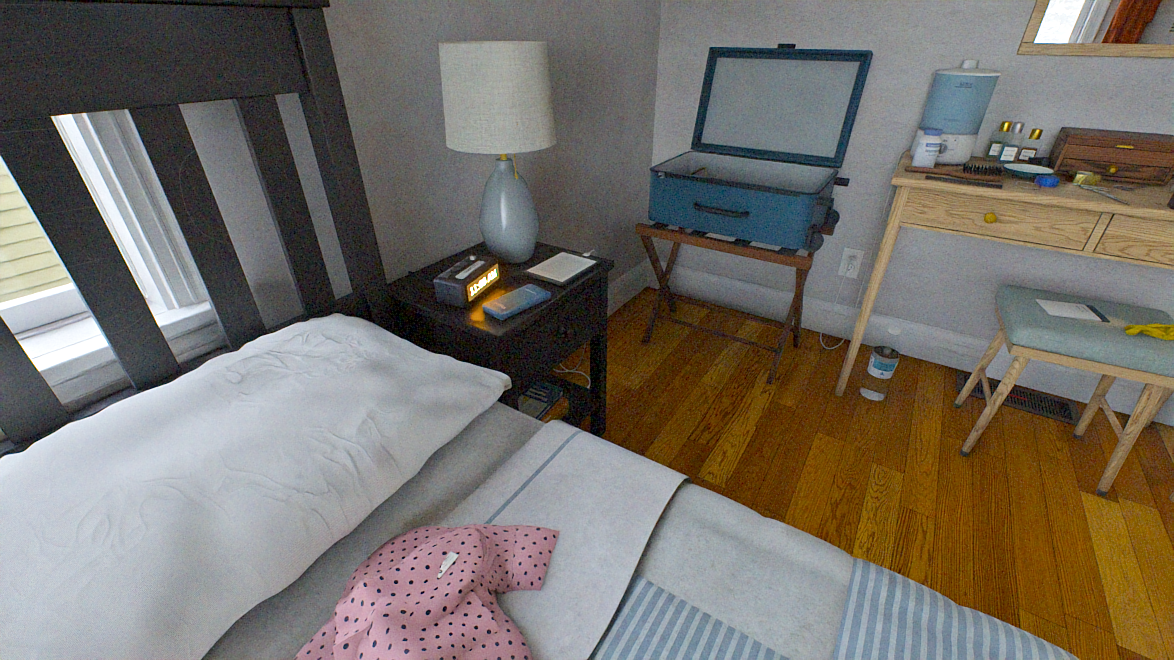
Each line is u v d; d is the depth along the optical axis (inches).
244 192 35.19
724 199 61.99
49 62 23.41
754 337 81.73
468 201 53.20
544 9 54.86
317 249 36.94
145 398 25.63
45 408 26.76
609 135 72.81
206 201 30.31
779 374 73.02
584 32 61.67
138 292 28.75
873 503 53.25
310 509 21.28
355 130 40.71
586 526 25.36
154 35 26.18
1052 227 49.12
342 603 20.07
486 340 40.76
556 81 59.79
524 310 41.97
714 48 71.37
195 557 18.98
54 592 17.38
